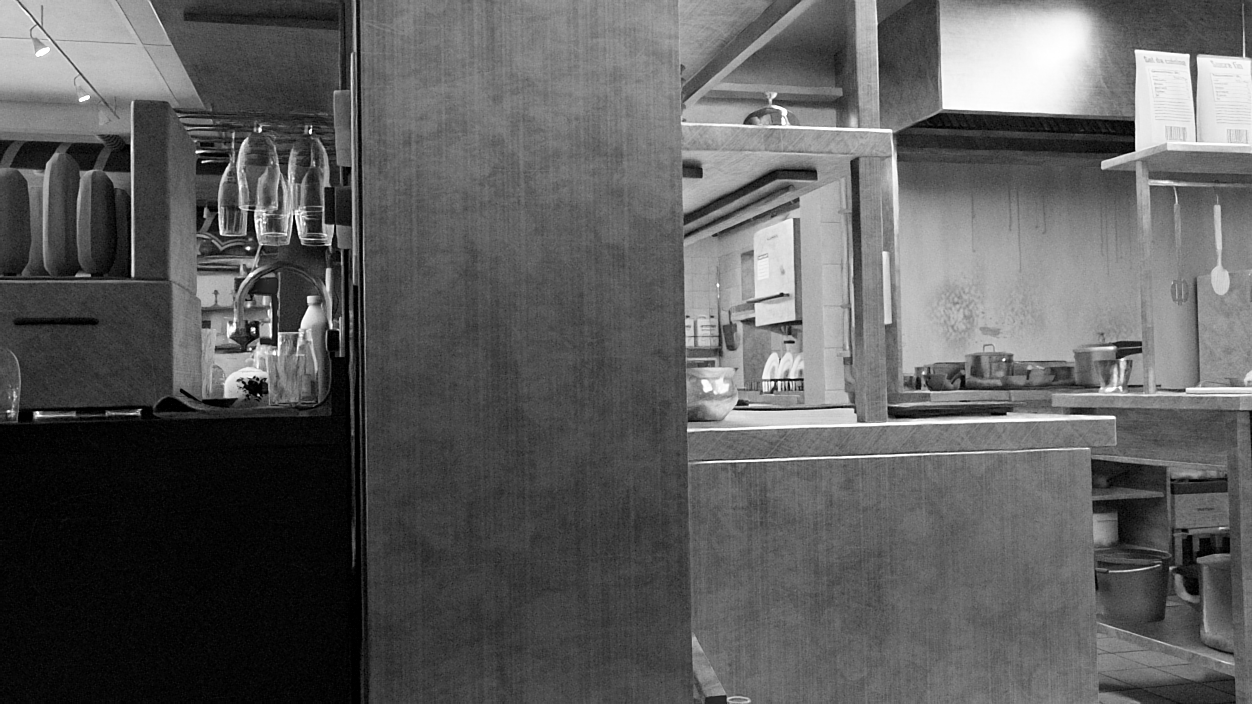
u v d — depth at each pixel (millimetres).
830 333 5488
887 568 1414
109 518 1481
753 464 1378
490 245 901
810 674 1386
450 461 888
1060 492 1474
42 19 3965
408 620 876
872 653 1405
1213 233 6013
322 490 1544
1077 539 1478
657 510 925
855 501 1407
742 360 9609
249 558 1519
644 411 925
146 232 1673
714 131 1382
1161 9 4792
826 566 1396
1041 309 5758
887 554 1415
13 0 3914
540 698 897
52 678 1458
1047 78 4653
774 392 7120
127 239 1860
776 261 6797
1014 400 4844
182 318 1757
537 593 900
